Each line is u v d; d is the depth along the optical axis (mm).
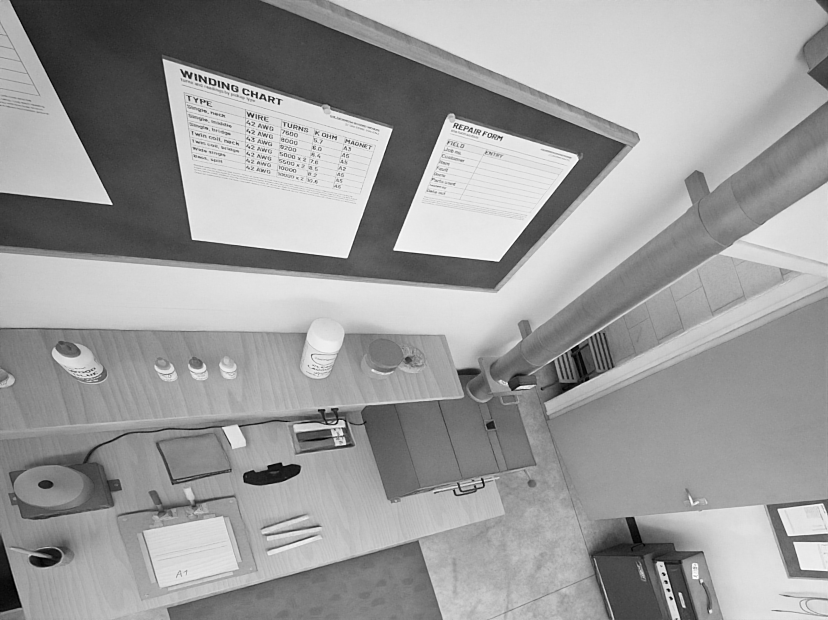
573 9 437
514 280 977
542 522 3096
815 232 1090
